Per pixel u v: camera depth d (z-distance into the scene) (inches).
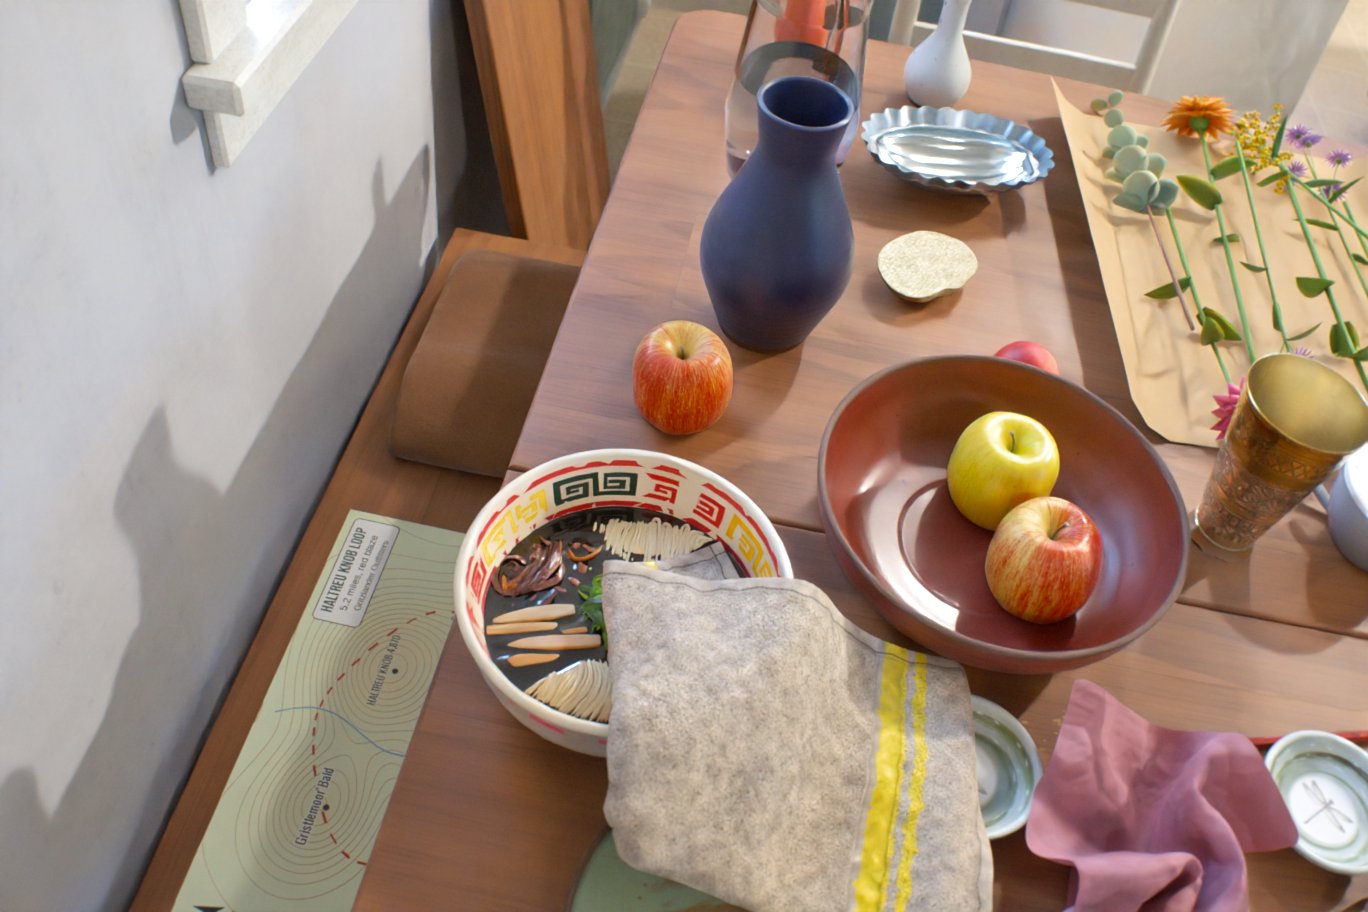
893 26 62.65
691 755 23.71
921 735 27.01
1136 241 42.90
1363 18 127.17
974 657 27.46
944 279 39.04
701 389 32.56
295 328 42.54
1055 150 46.53
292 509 45.72
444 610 43.17
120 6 27.22
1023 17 65.95
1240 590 32.44
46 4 24.37
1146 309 40.28
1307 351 39.70
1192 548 33.31
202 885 35.47
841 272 34.40
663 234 40.39
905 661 28.37
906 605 27.52
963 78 46.08
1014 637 30.06
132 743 35.33
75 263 27.69
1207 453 35.95
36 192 25.53
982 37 62.29
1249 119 50.12
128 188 29.40
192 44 30.62
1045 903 25.87
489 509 27.74
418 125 51.85
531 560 28.80
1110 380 37.73
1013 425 31.75
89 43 26.31
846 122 31.35
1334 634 31.72
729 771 24.20
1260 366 30.71
